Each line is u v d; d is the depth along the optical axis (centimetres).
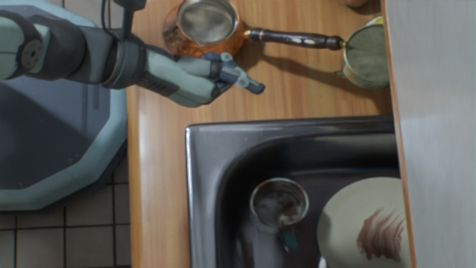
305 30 130.3
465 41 46.0
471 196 46.7
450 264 52.3
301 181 139.2
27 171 187.9
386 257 135.4
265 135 125.7
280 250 136.4
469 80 45.7
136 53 88.4
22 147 189.3
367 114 126.7
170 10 131.4
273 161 134.2
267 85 128.0
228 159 124.7
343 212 137.1
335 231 136.3
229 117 126.7
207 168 124.5
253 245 136.6
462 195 48.6
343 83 128.0
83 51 86.8
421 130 58.0
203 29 129.5
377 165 138.8
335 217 136.8
